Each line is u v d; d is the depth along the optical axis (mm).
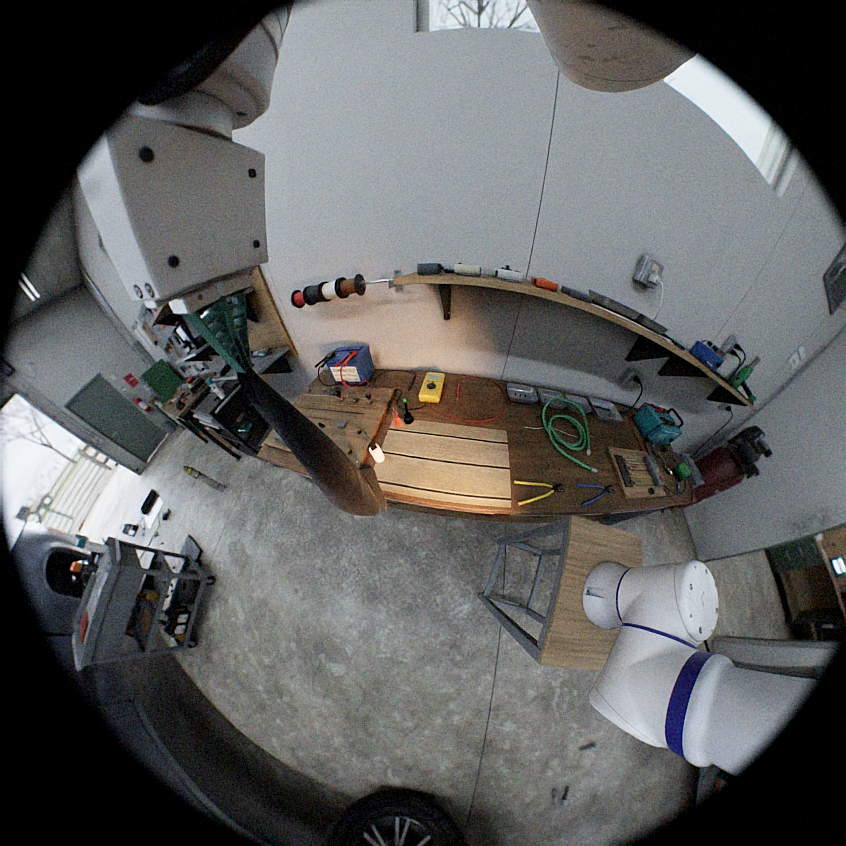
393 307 652
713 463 618
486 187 271
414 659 630
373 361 892
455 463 575
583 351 655
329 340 795
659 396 682
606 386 758
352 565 1005
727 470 481
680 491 441
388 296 613
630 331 503
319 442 207
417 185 280
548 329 625
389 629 752
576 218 277
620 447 614
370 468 427
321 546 1057
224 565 735
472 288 560
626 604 185
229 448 1325
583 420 713
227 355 81
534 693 424
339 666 528
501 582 967
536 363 768
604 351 619
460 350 789
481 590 940
